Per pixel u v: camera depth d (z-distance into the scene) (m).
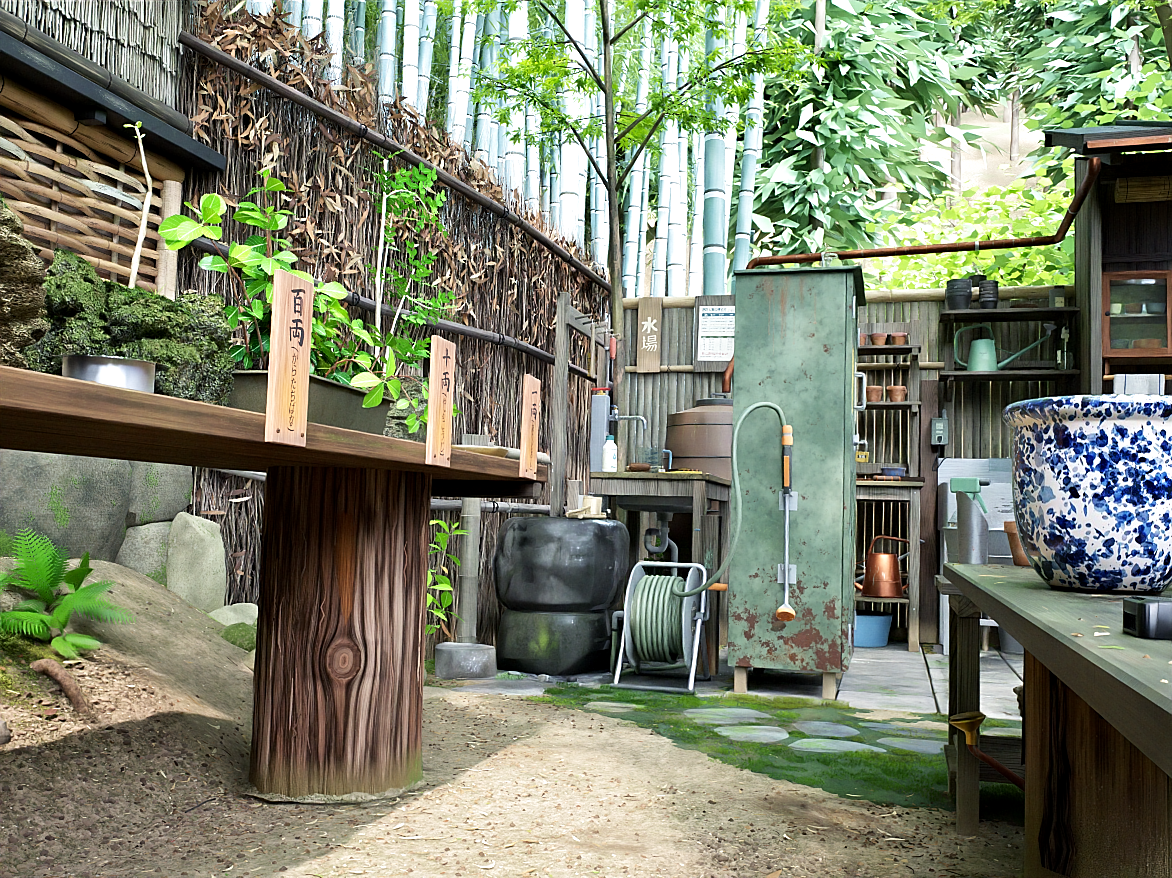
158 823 1.909
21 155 2.971
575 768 2.408
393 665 2.138
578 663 3.819
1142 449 1.017
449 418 1.999
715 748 2.656
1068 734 1.468
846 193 17.642
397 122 4.092
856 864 1.783
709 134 6.856
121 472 3.095
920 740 2.830
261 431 1.426
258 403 1.943
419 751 2.226
